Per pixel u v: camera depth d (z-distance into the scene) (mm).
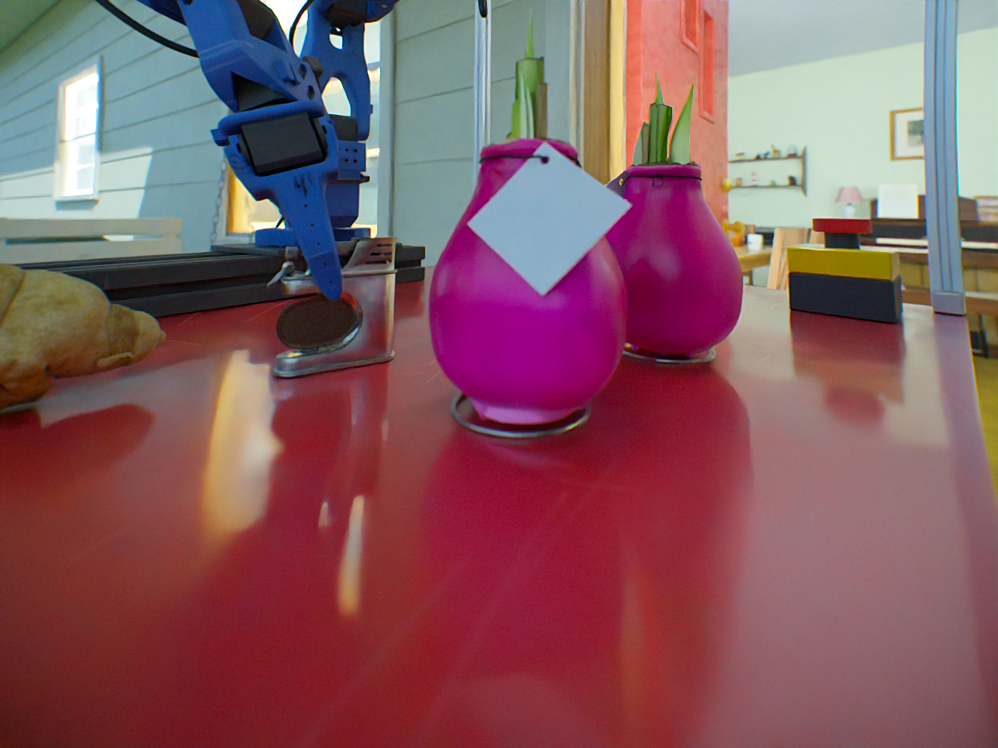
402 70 1649
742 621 110
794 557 129
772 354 303
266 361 282
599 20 1263
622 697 93
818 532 139
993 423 2701
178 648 106
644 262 269
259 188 246
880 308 411
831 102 4903
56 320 223
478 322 179
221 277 438
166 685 99
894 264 422
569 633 105
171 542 136
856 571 127
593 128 1230
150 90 3235
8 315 216
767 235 4665
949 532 146
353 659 100
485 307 178
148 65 3263
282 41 303
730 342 327
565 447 177
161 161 3071
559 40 1184
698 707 93
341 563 124
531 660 99
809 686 98
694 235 272
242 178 244
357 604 112
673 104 1528
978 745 93
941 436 205
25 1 4711
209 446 185
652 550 128
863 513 150
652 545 130
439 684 95
